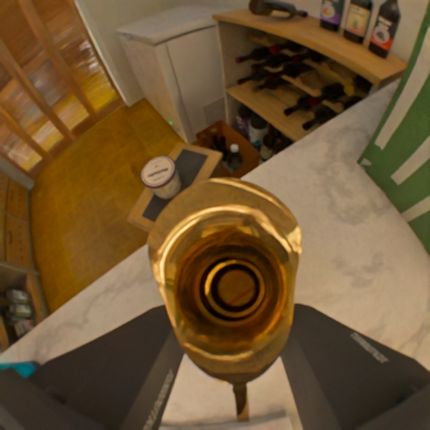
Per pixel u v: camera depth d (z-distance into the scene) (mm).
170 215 81
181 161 735
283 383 116
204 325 76
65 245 1168
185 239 81
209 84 1013
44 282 1057
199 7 857
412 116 93
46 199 1378
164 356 52
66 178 1437
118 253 1112
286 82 832
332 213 172
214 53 845
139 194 1265
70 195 1348
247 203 81
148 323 67
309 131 759
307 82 855
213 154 735
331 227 167
